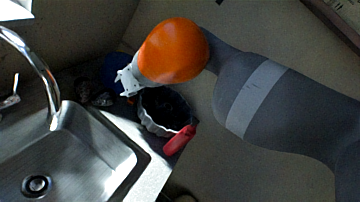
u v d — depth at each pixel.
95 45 0.850
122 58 0.872
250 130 0.269
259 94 0.255
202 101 1.010
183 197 1.311
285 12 0.698
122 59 0.867
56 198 0.636
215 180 1.254
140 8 0.897
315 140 0.266
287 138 0.254
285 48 0.753
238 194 1.236
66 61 0.761
